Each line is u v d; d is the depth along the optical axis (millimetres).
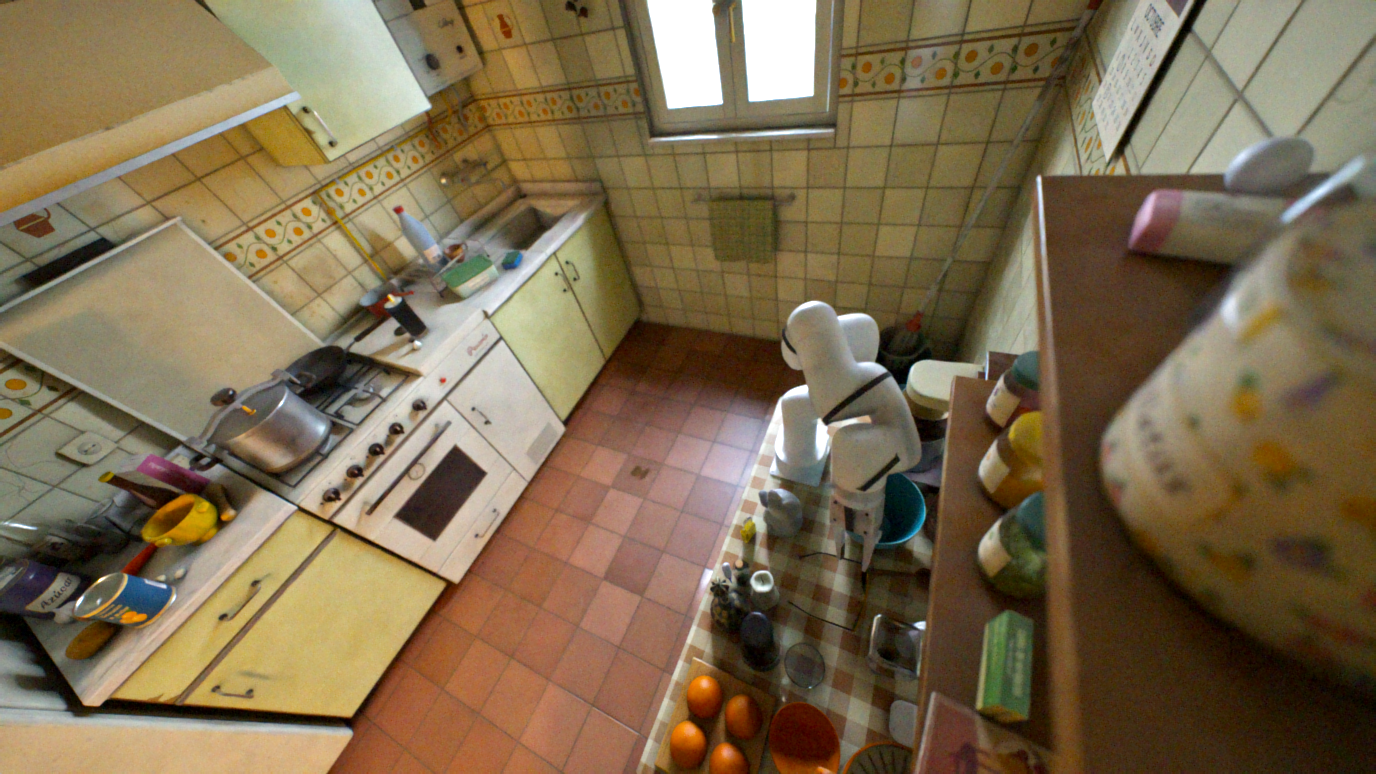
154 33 1012
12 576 1068
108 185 1200
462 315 1678
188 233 1337
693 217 2104
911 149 1525
